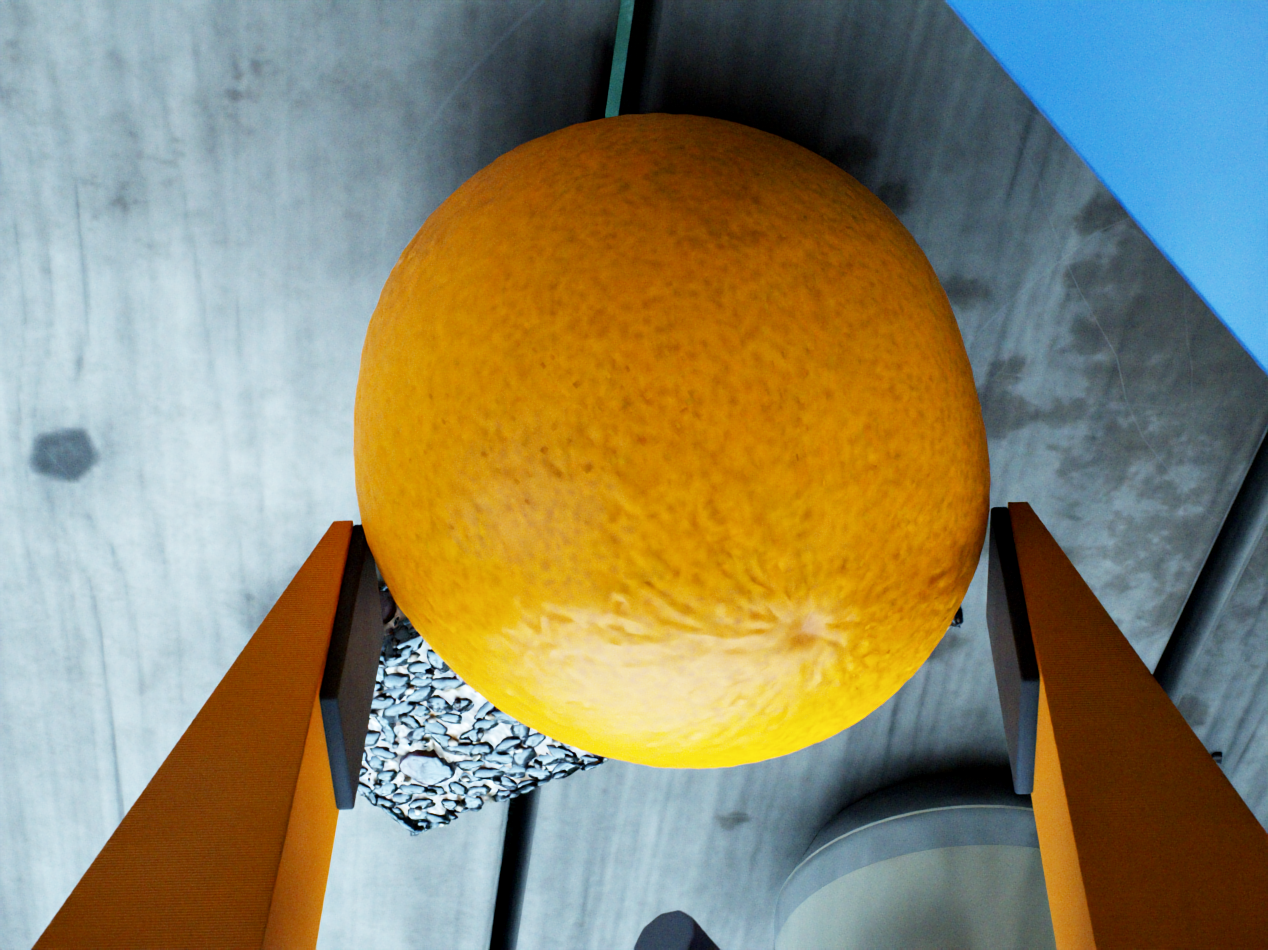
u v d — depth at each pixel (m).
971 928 0.378
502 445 0.250
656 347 0.246
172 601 0.369
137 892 0.230
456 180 0.304
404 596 0.272
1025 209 0.310
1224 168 0.151
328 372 0.330
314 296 0.319
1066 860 0.237
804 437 0.247
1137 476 0.350
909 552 0.256
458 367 0.254
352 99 0.294
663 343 0.246
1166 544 0.362
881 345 0.254
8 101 0.293
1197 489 0.352
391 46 0.288
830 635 0.255
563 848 0.424
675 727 0.261
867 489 0.251
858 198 0.267
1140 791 0.236
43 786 0.406
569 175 0.261
